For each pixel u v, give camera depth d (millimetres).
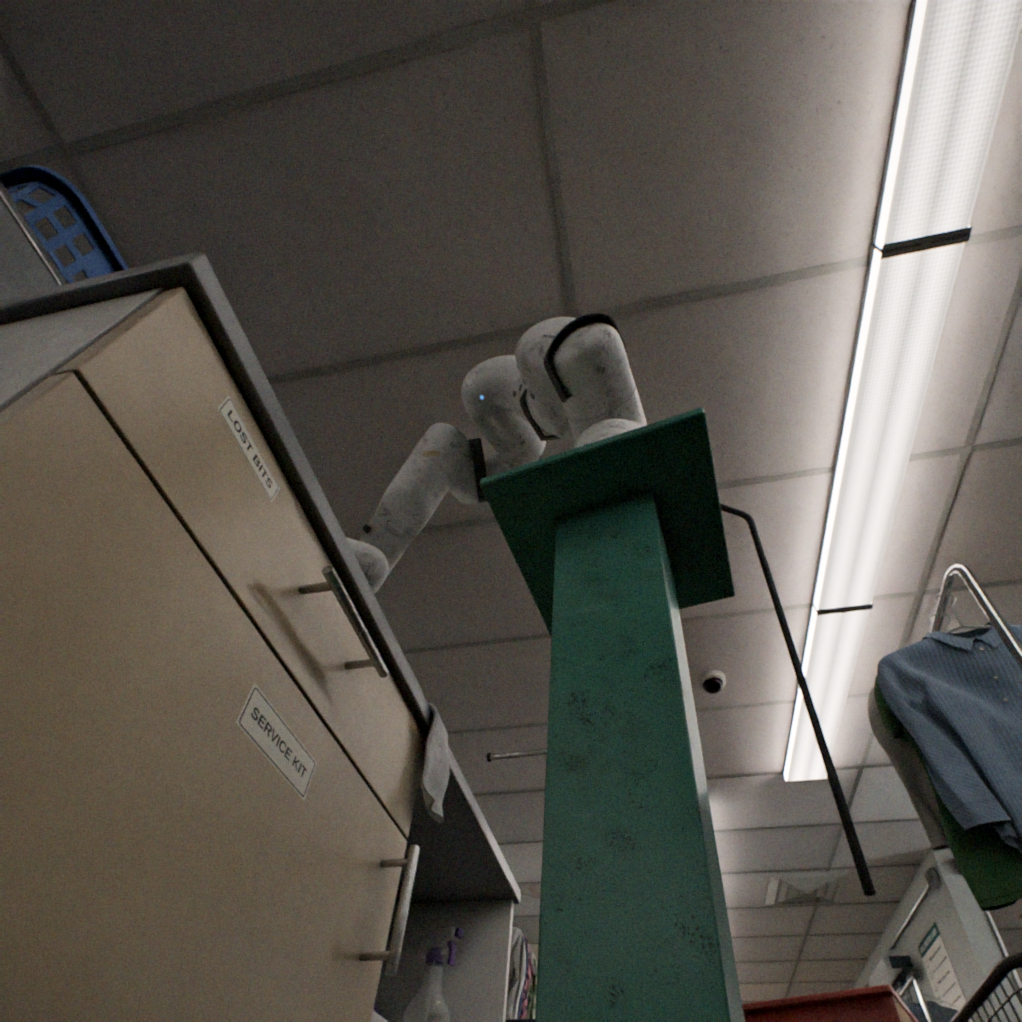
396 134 1540
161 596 447
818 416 2010
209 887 466
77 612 379
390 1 1375
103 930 376
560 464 593
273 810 552
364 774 732
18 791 334
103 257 1165
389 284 1782
